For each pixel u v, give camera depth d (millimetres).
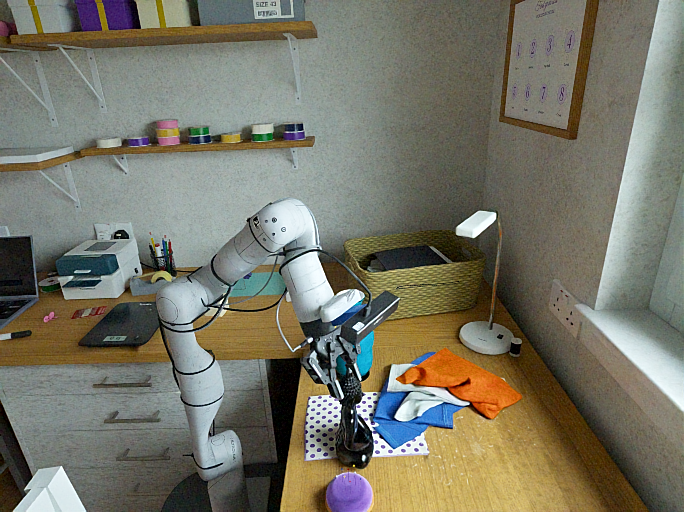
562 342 1054
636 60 754
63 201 1664
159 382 1269
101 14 1206
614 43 814
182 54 1463
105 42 1294
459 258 1454
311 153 1583
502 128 1412
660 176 802
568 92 971
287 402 1616
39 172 1472
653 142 779
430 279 1251
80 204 1668
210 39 1338
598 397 906
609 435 871
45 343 1249
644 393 744
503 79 1340
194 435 965
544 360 1157
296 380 1887
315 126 1546
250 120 1541
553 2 1026
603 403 889
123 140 1574
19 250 1488
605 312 900
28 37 1215
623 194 816
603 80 852
